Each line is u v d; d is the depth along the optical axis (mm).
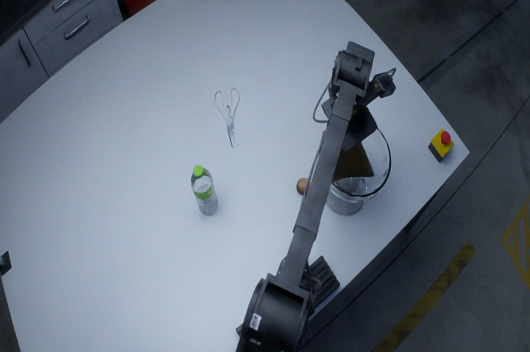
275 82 1388
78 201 1202
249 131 1307
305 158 1269
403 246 1887
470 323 1714
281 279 543
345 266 1131
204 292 1098
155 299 1085
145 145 1286
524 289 1764
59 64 1699
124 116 1333
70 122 1327
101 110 1345
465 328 1706
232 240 1161
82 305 1065
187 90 1374
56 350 1000
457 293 1781
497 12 2647
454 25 2532
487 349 1651
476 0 2681
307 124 1320
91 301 1072
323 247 1154
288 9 1539
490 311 1731
